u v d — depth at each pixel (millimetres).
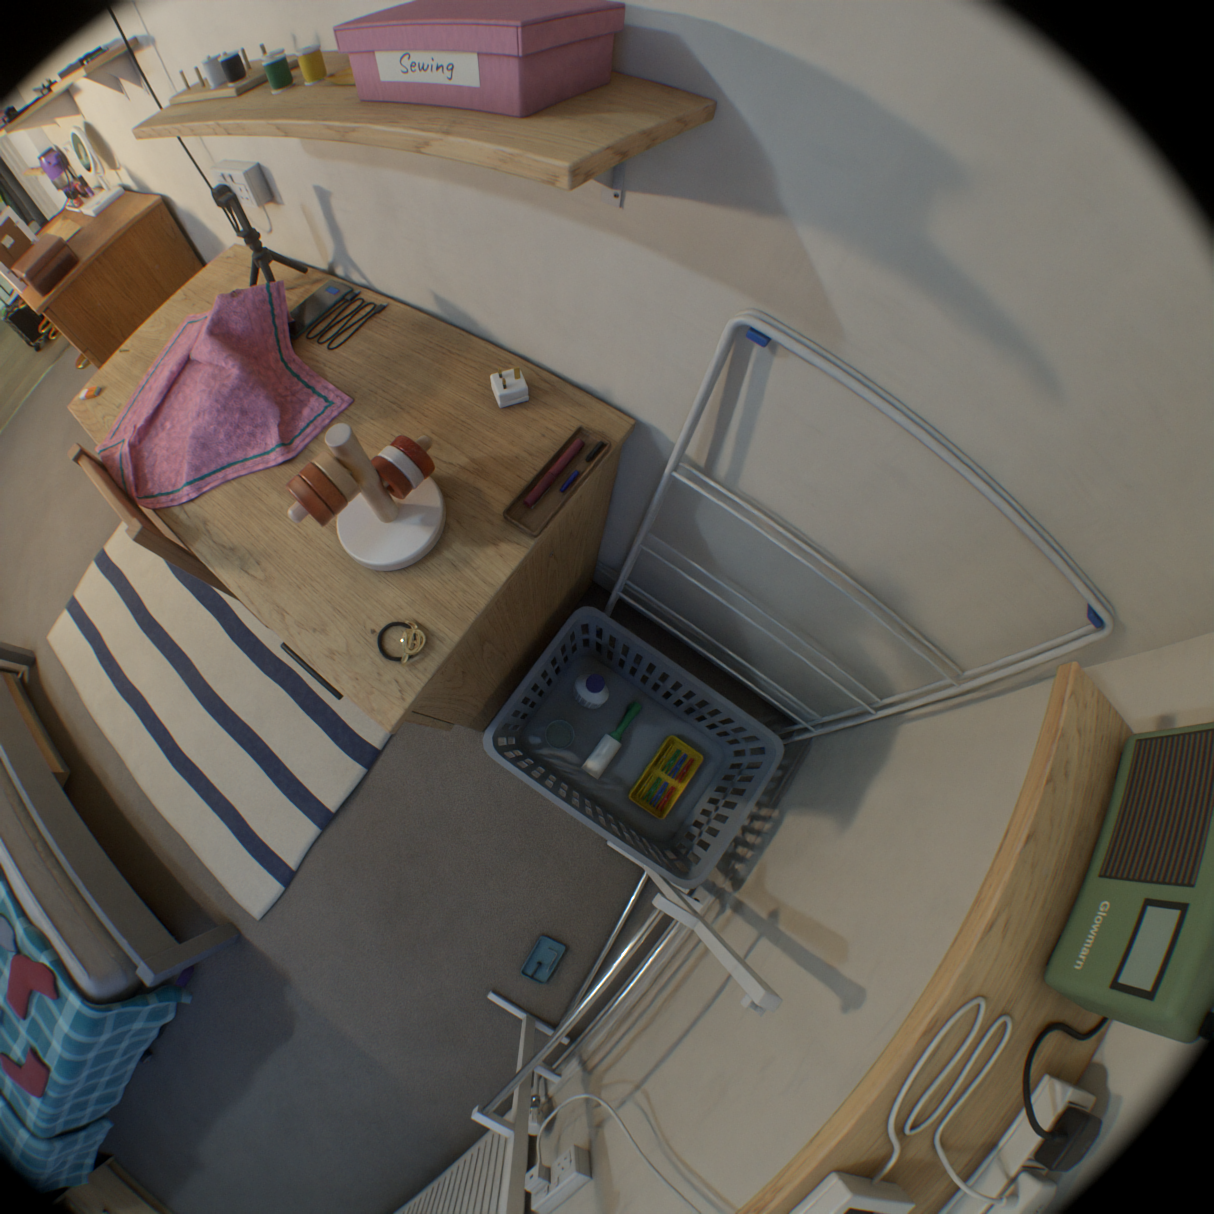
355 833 1239
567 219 459
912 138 197
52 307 719
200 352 676
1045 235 185
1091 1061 169
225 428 643
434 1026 1108
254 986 1107
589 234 464
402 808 1260
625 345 598
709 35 204
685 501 831
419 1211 731
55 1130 486
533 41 177
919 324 328
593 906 1206
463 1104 1042
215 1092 986
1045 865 217
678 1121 577
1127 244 138
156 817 1217
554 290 577
